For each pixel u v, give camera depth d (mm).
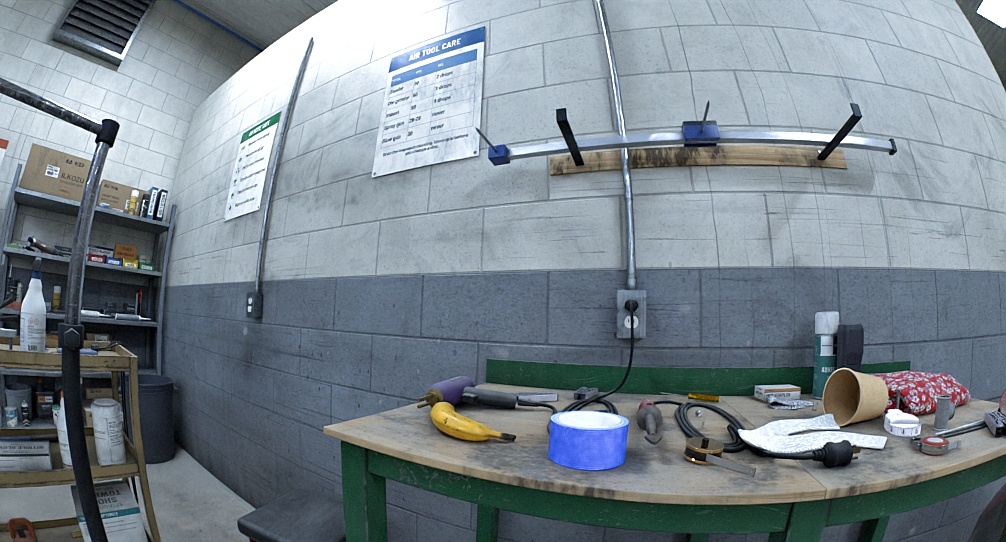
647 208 874
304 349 1360
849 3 547
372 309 1221
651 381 815
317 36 1686
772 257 720
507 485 376
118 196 1813
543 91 1035
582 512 336
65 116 283
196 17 2292
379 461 453
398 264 1193
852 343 499
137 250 2224
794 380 654
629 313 823
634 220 887
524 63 1075
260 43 3110
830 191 647
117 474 641
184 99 2445
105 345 902
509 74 1095
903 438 239
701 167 817
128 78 1851
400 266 1188
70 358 334
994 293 302
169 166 2436
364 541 447
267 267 1539
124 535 614
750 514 259
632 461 377
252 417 1505
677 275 827
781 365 685
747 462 322
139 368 2094
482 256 1063
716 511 276
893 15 445
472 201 1098
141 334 2258
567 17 1024
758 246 739
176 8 2049
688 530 285
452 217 1122
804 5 644
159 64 2099
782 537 238
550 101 1022
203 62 2532
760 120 744
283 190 1556
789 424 421
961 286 397
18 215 1153
